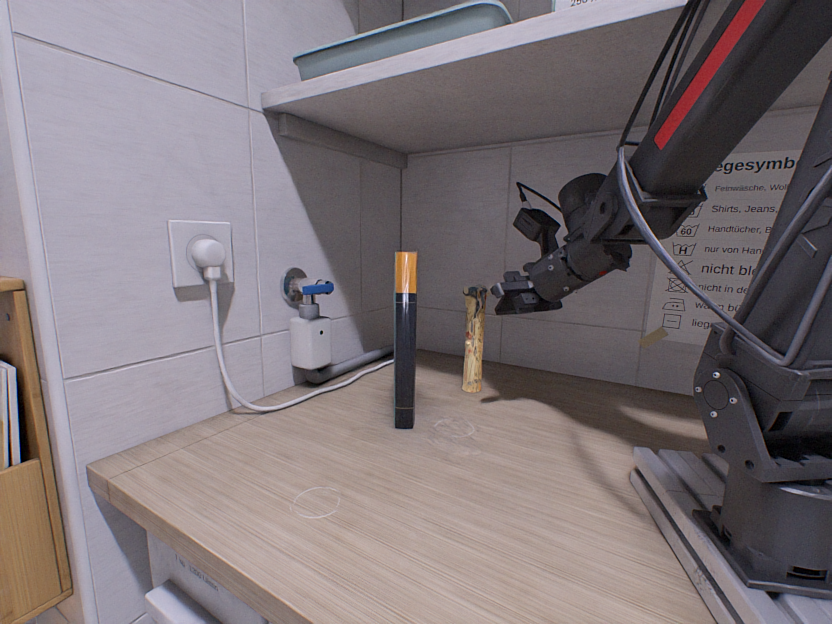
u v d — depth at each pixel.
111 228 0.453
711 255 0.642
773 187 0.592
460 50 0.427
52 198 0.408
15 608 0.439
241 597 0.314
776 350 0.264
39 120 0.393
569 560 0.324
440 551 0.332
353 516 0.373
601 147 0.702
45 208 0.404
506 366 0.829
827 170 0.220
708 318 0.656
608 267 0.458
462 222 0.859
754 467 0.247
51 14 0.392
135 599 0.519
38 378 0.435
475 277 0.861
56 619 0.547
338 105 0.578
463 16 0.450
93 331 0.449
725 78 0.282
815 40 0.260
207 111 0.531
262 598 0.298
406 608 0.280
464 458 0.475
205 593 0.422
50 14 0.392
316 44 0.674
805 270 0.232
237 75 0.561
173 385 0.531
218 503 0.389
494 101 0.554
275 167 0.630
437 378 0.751
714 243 0.638
